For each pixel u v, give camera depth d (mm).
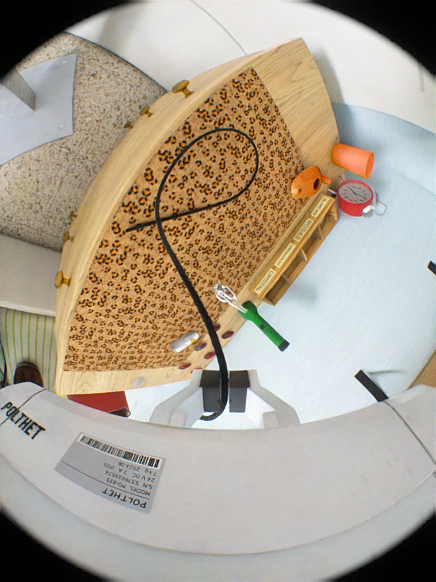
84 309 200
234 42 154
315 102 175
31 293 417
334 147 270
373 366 316
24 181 387
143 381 390
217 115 143
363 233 379
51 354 485
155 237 208
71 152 466
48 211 556
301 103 170
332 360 381
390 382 278
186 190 192
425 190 249
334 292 410
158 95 491
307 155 257
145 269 228
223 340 522
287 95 152
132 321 267
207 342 469
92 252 171
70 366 231
